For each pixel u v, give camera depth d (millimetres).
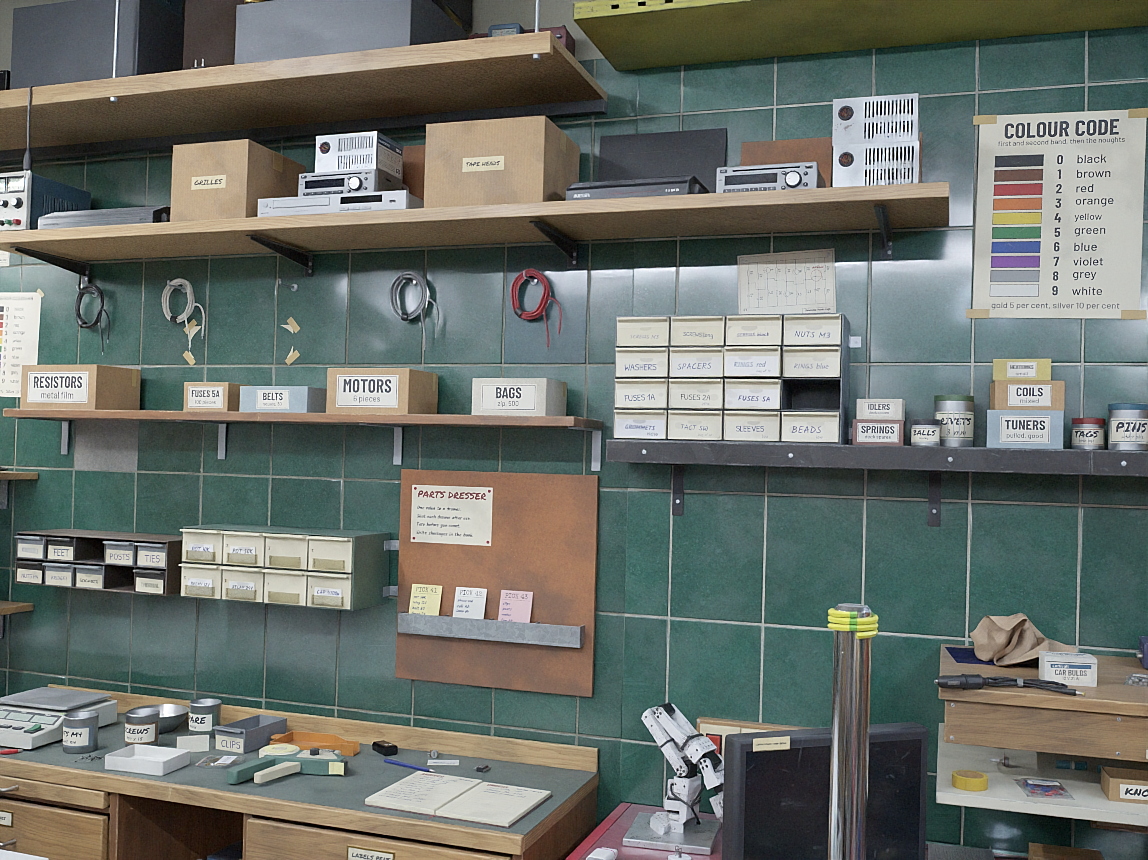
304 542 2452
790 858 1616
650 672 2367
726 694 2313
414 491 2543
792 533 2279
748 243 2324
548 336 2442
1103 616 2088
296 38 2320
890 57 2241
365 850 2053
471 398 2522
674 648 2351
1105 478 2093
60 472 2892
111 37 2488
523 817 2068
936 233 2204
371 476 2598
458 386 2533
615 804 2388
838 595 2246
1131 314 2084
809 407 2268
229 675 2709
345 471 2620
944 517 2185
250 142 2427
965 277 2184
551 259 2469
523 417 2265
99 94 2424
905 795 1683
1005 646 1976
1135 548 2074
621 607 2395
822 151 2271
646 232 2343
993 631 1981
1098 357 2103
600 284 2430
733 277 2332
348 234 2449
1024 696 1707
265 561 2483
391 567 2575
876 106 2060
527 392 2311
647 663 2369
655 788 2356
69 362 2893
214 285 2754
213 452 2741
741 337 2161
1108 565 2088
